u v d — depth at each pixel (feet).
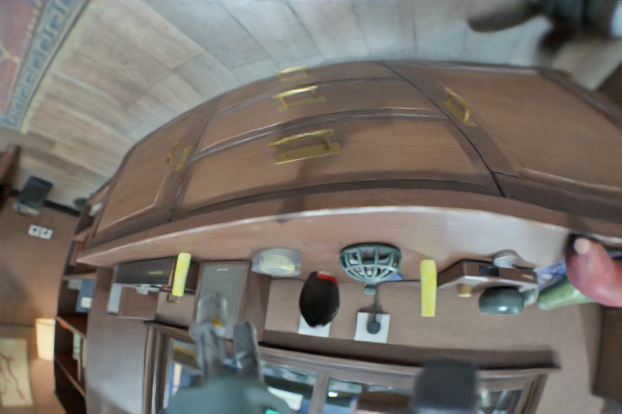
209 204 0.973
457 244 0.553
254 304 1.480
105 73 0.854
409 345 1.393
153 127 2.104
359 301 1.696
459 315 1.178
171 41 0.557
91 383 2.332
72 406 3.161
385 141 0.534
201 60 0.918
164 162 1.431
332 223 0.675
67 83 0.788
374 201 0.522
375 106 0.538
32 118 1.163
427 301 0.786
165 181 1.337
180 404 0.254
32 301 4.198
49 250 4.482
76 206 4.585
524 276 0.412
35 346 4.232
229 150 0.989
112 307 2.244
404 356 1.398
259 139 0.897
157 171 1.451
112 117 1.751
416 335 1.375
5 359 3.382
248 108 1.005
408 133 0.471
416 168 0.475
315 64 0.841
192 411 0.234
